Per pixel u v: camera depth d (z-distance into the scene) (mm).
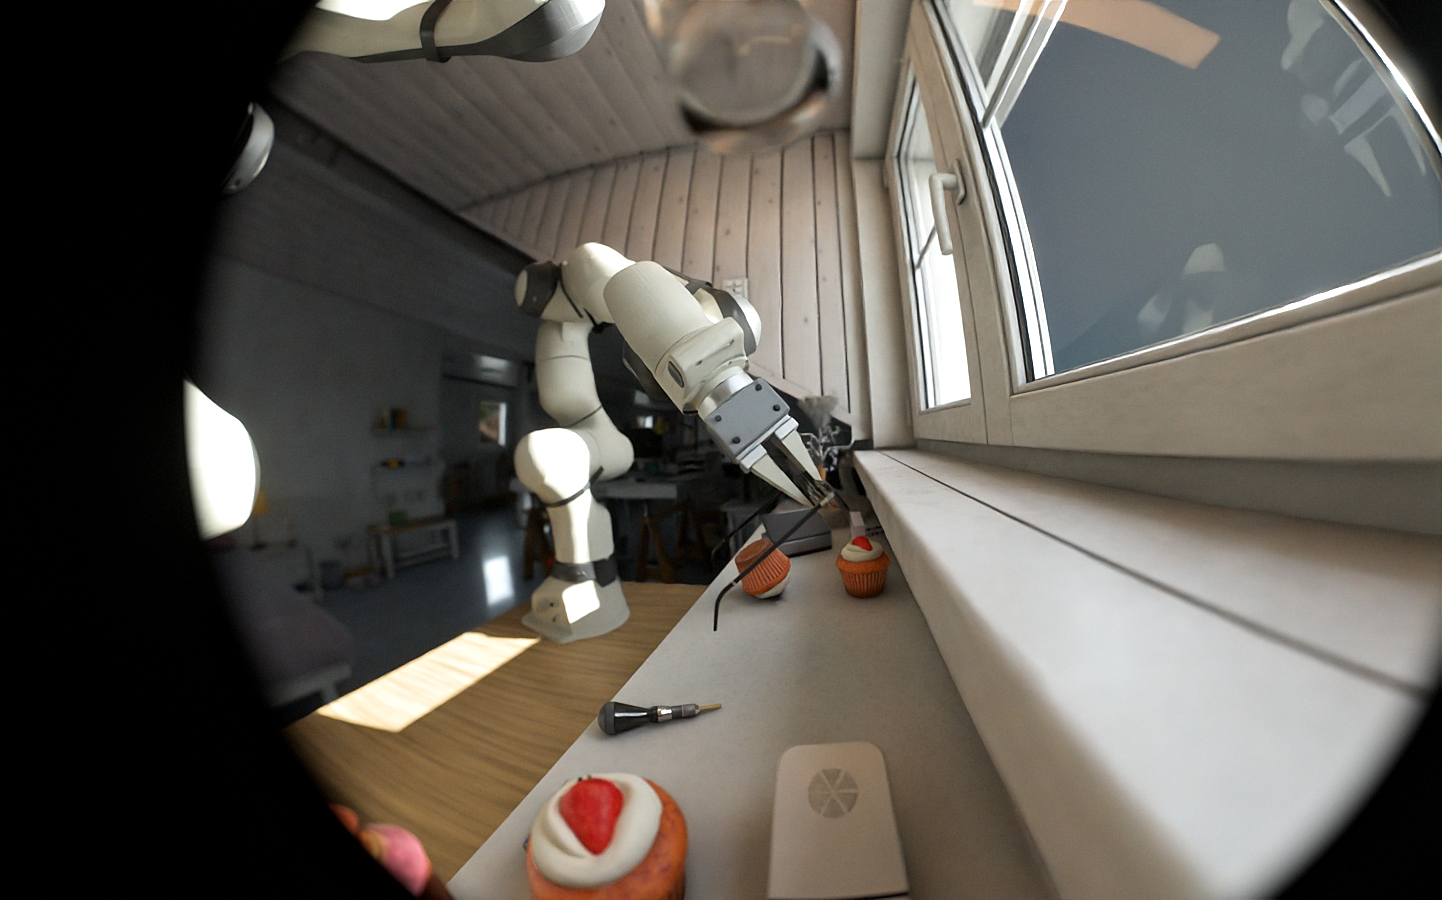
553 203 1038
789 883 69
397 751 122
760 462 299
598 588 489
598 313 456
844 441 3290
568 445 478
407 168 707
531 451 425
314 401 1095
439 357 2273
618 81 743
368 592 1126
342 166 746
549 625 447
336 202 892
